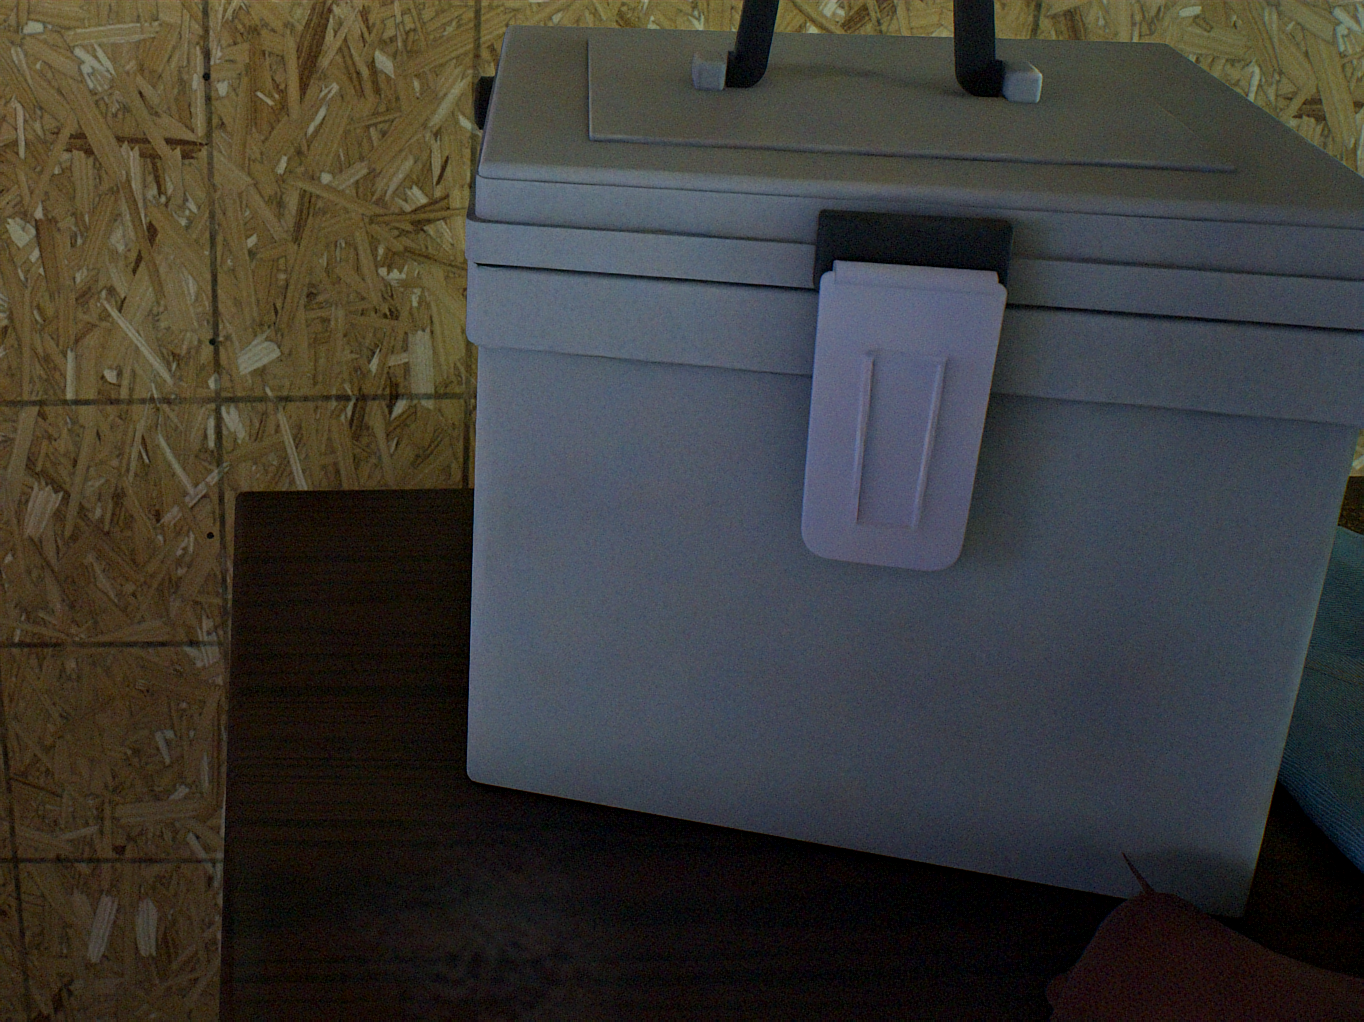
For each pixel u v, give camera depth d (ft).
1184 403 1.750
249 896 2.065
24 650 3.734
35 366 3.480
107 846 3.917
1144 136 1.887
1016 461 1.850
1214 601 1.830
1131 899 1.835
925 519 1.837
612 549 2.056
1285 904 1.975
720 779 2.117
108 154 3.305
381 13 3.175
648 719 2.122
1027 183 1.775
